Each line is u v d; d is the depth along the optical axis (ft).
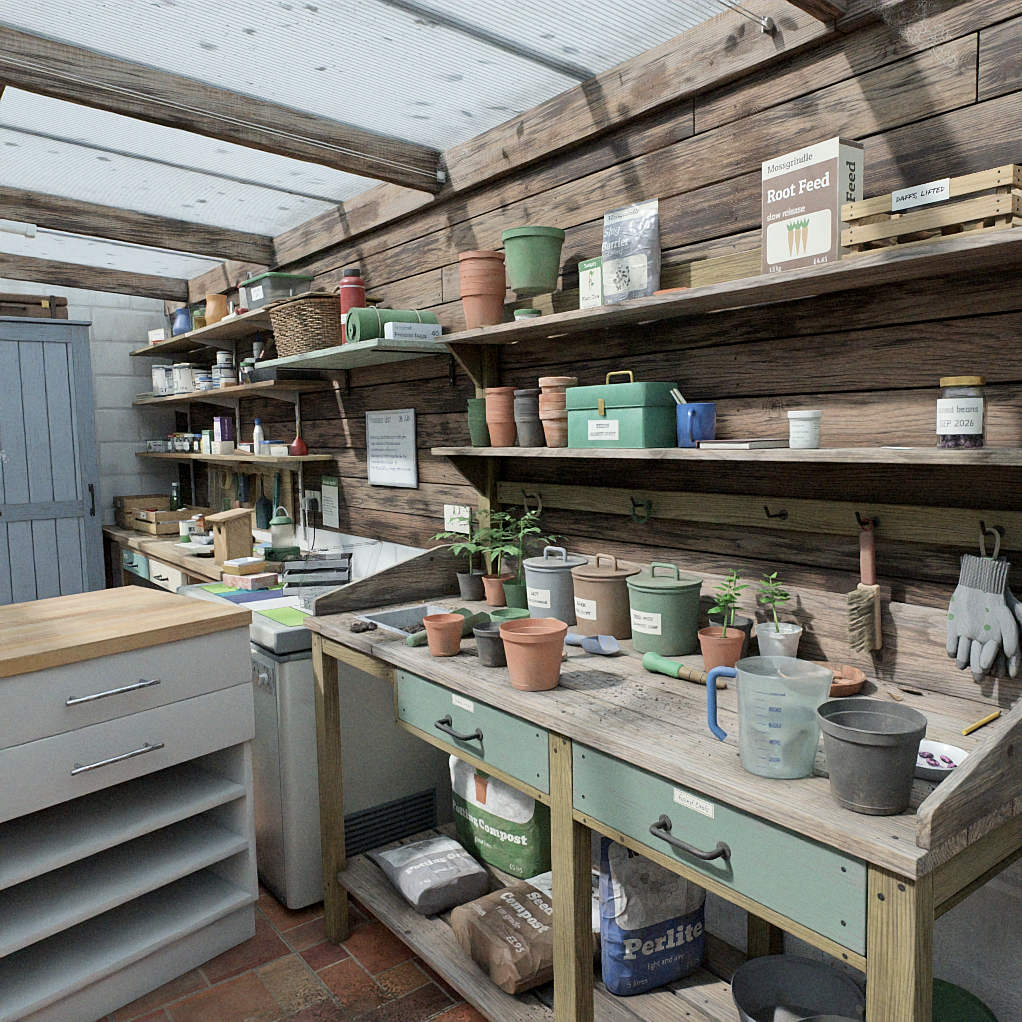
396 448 10.081
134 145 8.858
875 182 5.208
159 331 16.122
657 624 5.917
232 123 7.480
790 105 5.631
